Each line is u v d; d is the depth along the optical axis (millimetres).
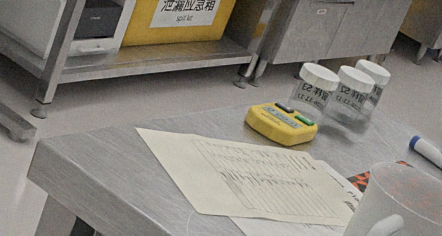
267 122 1009
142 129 917
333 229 873
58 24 2820
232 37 3779
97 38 3006
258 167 935
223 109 1043
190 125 970
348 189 968
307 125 1042
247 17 3719
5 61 3124
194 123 978
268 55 3699
